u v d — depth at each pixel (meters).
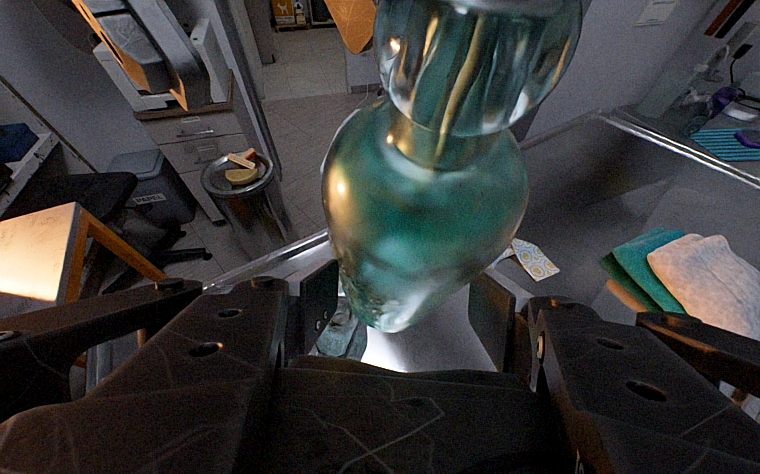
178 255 1.483
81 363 0.902
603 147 0.811
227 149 1.336
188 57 0.062
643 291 0.506
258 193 1.117
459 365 0.420
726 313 0.424
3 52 1.124
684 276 0.457
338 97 2.919
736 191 0.692
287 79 3.190
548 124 1.137
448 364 0.420
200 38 1.033
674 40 1.005
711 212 0.642
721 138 1.015
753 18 1.043
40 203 1.040
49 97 1.273
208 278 1.497
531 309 0.054
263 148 1.788
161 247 1.506
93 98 1.326
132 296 0.052
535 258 0.543
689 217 0.630
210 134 1.259
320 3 4.276
